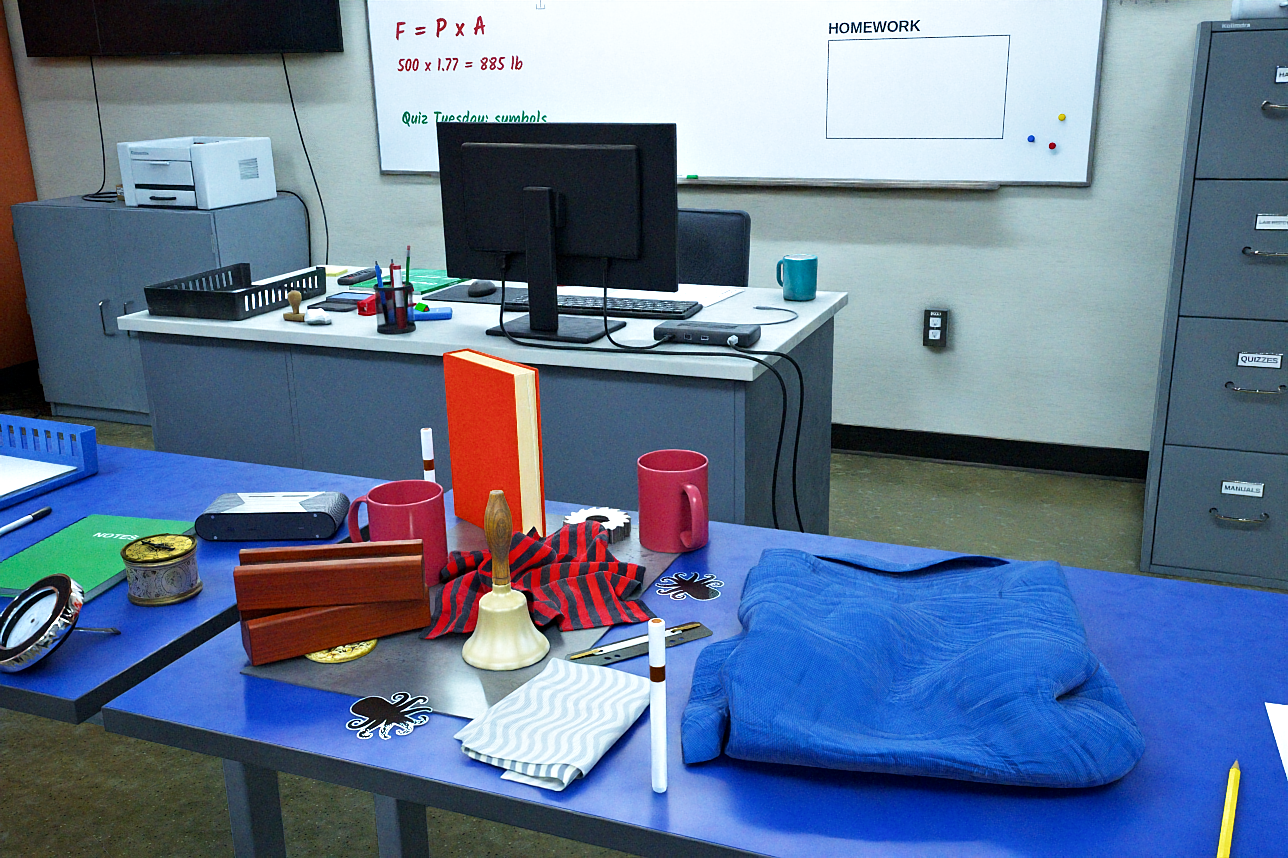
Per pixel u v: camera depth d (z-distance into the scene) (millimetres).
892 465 3977
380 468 2672
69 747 2453
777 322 2587
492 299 2892
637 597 1277
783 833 894
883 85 3718
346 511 1496
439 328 2616
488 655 1137
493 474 1427
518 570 1310
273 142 4625
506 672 1129
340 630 1164
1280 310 2856
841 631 1025
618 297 2892
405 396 2593
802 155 3870
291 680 1124
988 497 3679
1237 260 2860
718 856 884
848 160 3820
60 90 4936
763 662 979
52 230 4457
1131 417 3734
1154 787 941
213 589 1327
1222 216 2846
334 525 1446
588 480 2481
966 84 3628
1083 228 3633
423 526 1290
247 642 1142
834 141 3820
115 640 1216
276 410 2736
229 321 2730
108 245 4374
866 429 4057
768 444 2477
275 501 1479
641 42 3964
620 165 2384
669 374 2345
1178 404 2998
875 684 995
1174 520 3079
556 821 933
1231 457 2987
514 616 1139
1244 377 2925
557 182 2453
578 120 4122
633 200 2394
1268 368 2899
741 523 2378
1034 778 909
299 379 2687
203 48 4512
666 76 3964
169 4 4513
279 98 4559
